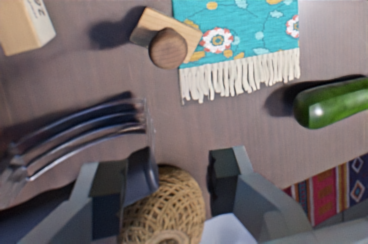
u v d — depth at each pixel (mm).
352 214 1597
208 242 434
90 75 261
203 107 309
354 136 407
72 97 258
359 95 344
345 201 1551
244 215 99
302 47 349
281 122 353
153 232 232
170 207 244
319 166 388
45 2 240
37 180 257
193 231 248
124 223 244
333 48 368
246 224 99
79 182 89
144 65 279
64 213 78
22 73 241
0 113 239
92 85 263
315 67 361
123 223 242
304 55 352
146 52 278
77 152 266
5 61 235
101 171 94
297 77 348
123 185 94
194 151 312
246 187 97
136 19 270
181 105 299
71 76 255
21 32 206
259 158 348
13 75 239
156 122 291
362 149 417
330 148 392
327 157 392
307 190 1430
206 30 295
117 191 88
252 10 313
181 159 308
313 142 378
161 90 289
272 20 323
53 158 259
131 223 239
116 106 274
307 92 322
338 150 398
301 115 306
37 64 244
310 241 71
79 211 80
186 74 294
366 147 420
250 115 334
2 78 236
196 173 317
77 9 250
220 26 301
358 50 386
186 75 294
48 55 246
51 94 251
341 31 369
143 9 271
